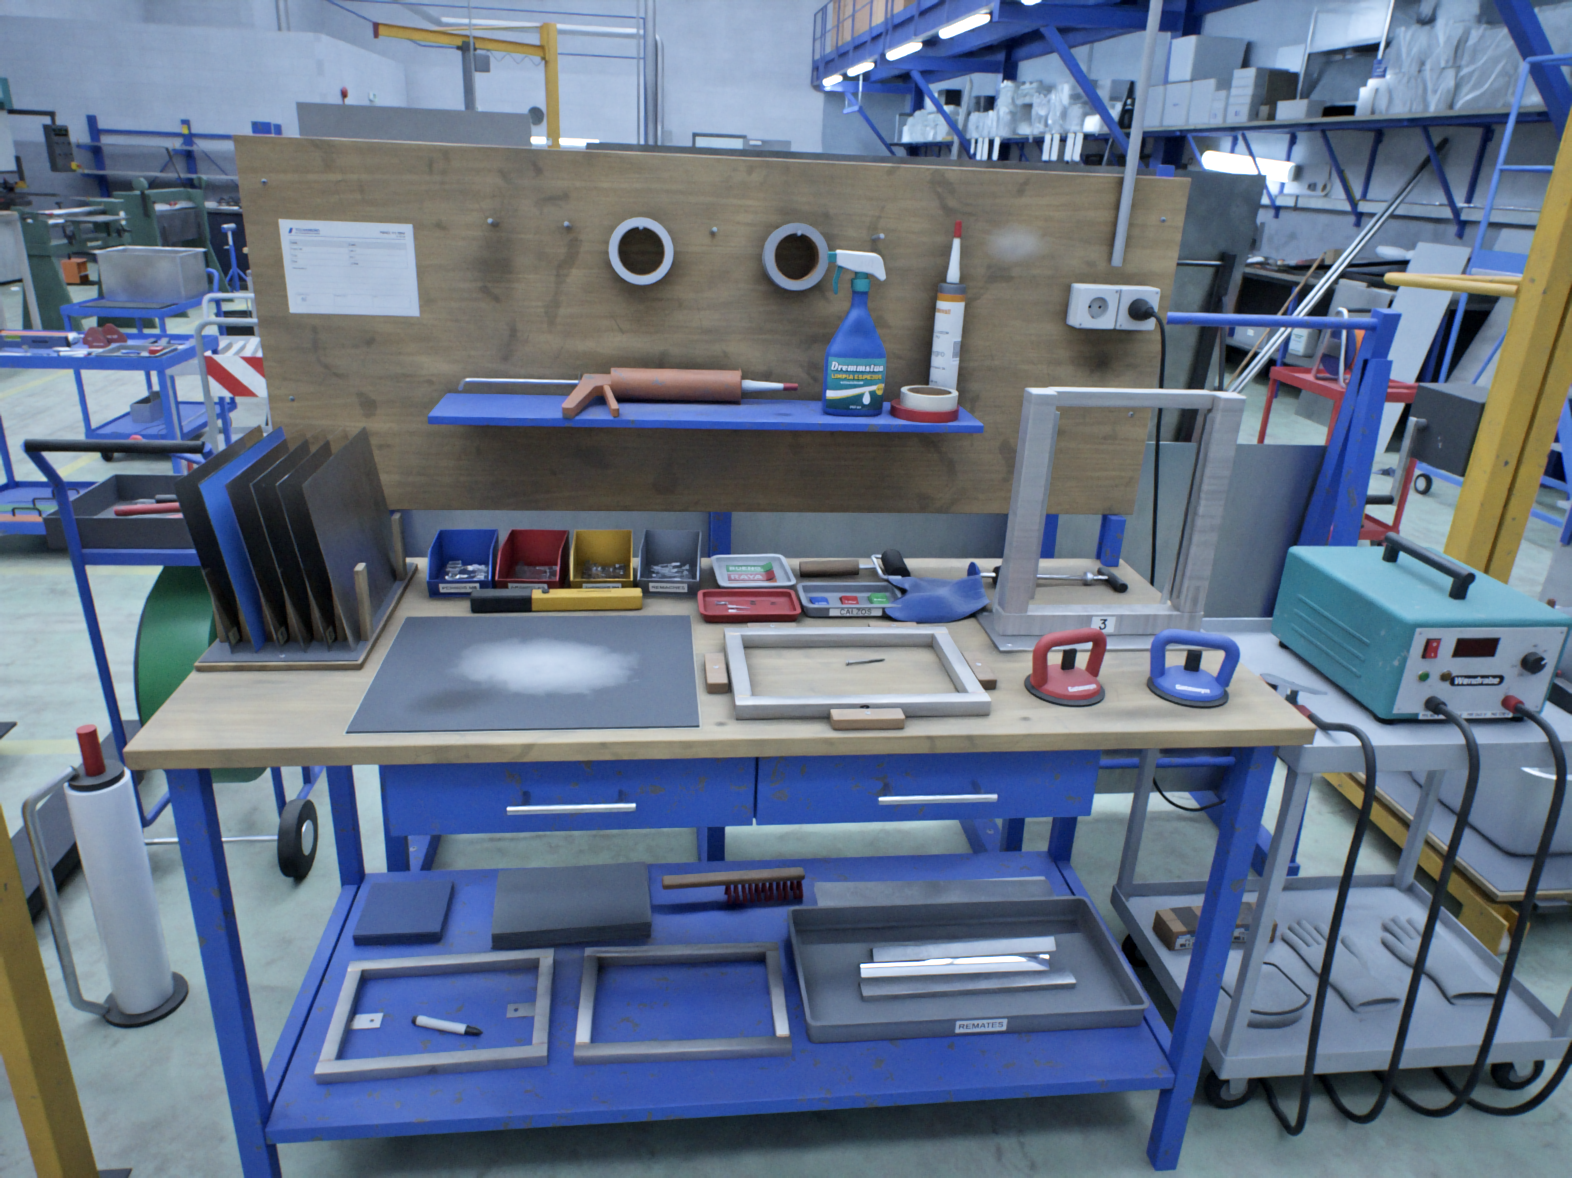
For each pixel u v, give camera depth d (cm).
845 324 179.7
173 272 564.6
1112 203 188.8
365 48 2212.0
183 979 219.5
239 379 423.4
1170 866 272.4
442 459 192.2
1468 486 277.8
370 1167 182.4
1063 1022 187.6
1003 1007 192.8
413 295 181.3
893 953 203.2
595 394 183.0
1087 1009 186.8
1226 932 169.6
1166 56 1171.1
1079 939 210.9
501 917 204.5
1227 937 170.0
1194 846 281.0
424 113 721.2
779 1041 180.3
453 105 1886.5
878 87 2193.2
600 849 268.6
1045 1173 187.1
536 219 179.1
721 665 159.4
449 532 193.8
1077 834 283.8
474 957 195.8
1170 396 167.4
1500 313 674.2
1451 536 283.7
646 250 182.9
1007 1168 187.7
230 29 1371.8
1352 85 811.3
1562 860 252.5
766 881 216.4
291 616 159.9
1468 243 739.5
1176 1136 185.6
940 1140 192.5
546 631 171.4
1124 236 188.8
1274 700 160.6
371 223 176.4
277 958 227.9
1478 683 177.8
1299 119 827.7
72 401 686.6
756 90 2060.4
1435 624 172.8
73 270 1188.8
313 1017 184.0
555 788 146.2
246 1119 161.2
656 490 198.8
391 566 184.4
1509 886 242.1
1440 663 175.5
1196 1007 174.8
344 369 184.5
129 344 425.5
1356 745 167.6
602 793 147.3
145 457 575.4
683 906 215.6
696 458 197.4
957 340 189.6
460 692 150.9
